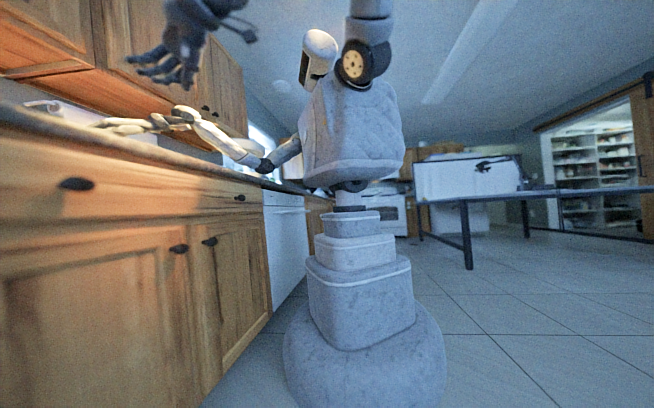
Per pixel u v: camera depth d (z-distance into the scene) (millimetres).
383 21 372
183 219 450
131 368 318
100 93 677
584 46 1609
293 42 1419
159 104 761
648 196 1850
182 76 377
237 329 576
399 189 3594
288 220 1084
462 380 551
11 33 450
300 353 527
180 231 425
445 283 1224
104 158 308
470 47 1487
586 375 546
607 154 2955
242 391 555
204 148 1249
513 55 1666
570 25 1404
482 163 1896
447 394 513
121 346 308
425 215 2942
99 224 305
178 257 409
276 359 669
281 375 602
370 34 385
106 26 569
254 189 731
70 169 267
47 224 255
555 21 1365
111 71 578
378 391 431
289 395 535
